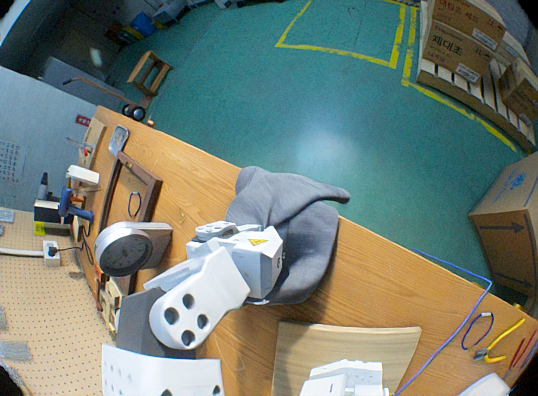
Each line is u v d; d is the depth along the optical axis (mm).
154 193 327
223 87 1489
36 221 488
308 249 210
